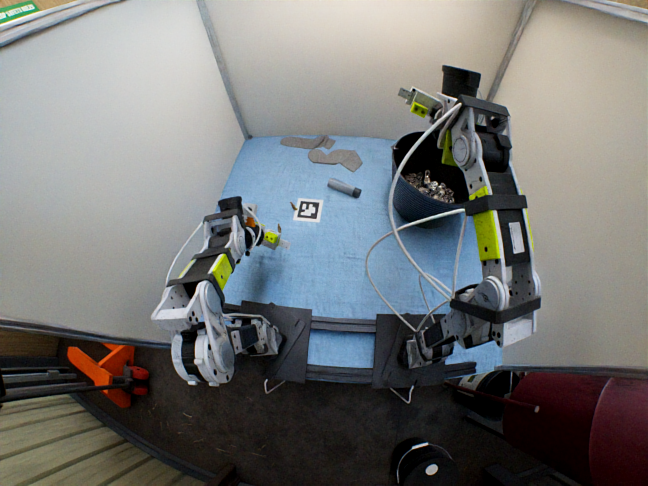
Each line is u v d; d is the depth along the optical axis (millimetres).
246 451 937
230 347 281
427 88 722
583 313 281
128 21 225
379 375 557
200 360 221
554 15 228
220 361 244
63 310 217
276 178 928
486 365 567
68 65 156
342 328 629
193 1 372
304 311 648
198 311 241
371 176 913
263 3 445
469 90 228
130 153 387
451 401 1044
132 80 315
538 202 486
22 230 145
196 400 1084
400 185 671
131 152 390
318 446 973
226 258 360
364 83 756
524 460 706
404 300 694
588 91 226
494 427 893
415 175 867
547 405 369
